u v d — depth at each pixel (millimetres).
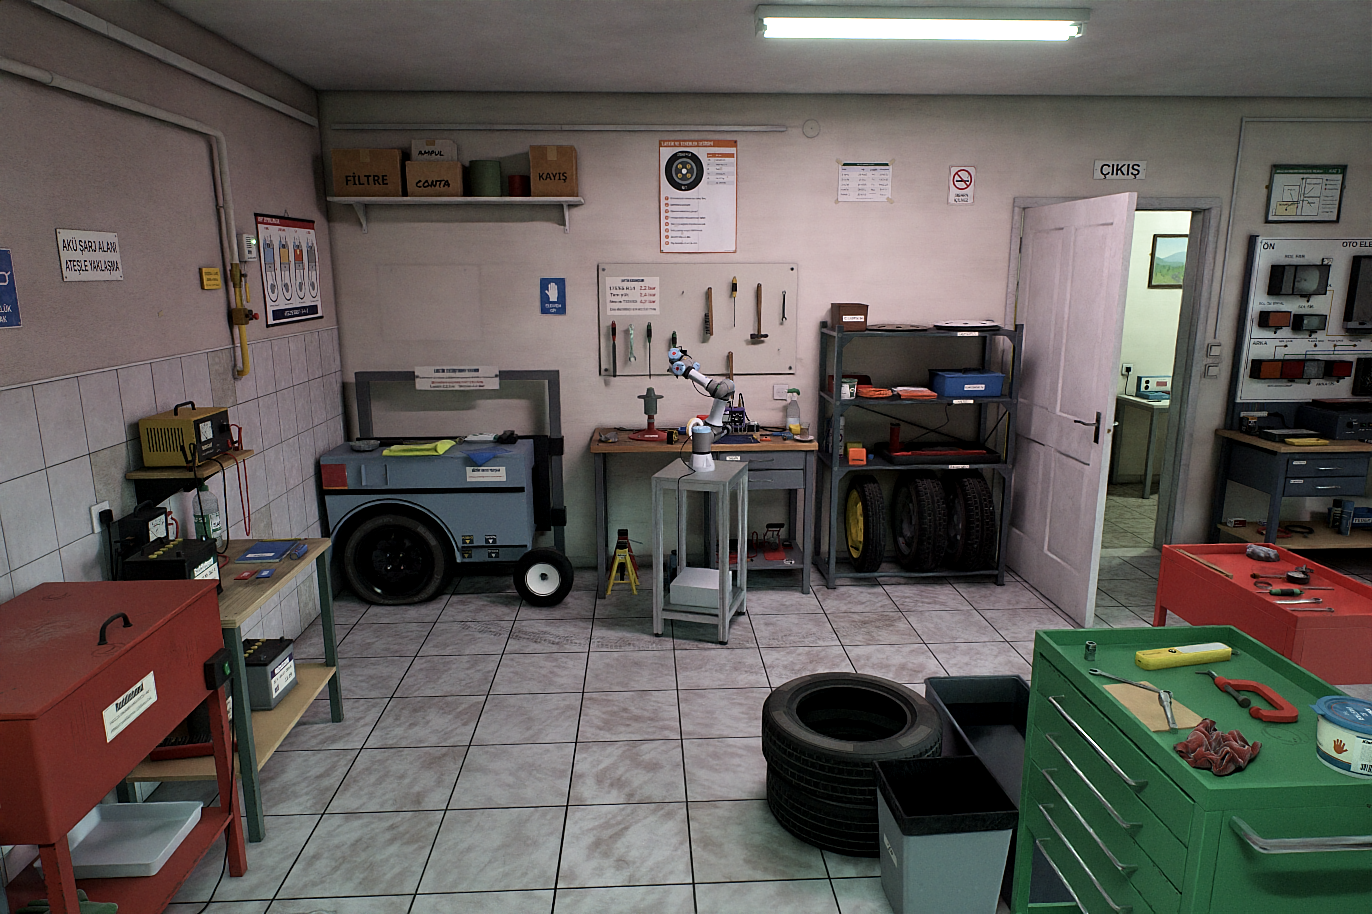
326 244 4707
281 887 2525
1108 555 5420
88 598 2276
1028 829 2043
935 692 3029
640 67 4102
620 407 5045
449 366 4812
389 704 3588
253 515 3786
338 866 2613
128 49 2908
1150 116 4848
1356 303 5056
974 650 4077
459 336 4911
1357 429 4882
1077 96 4805
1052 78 4369
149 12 3036
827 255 4920
